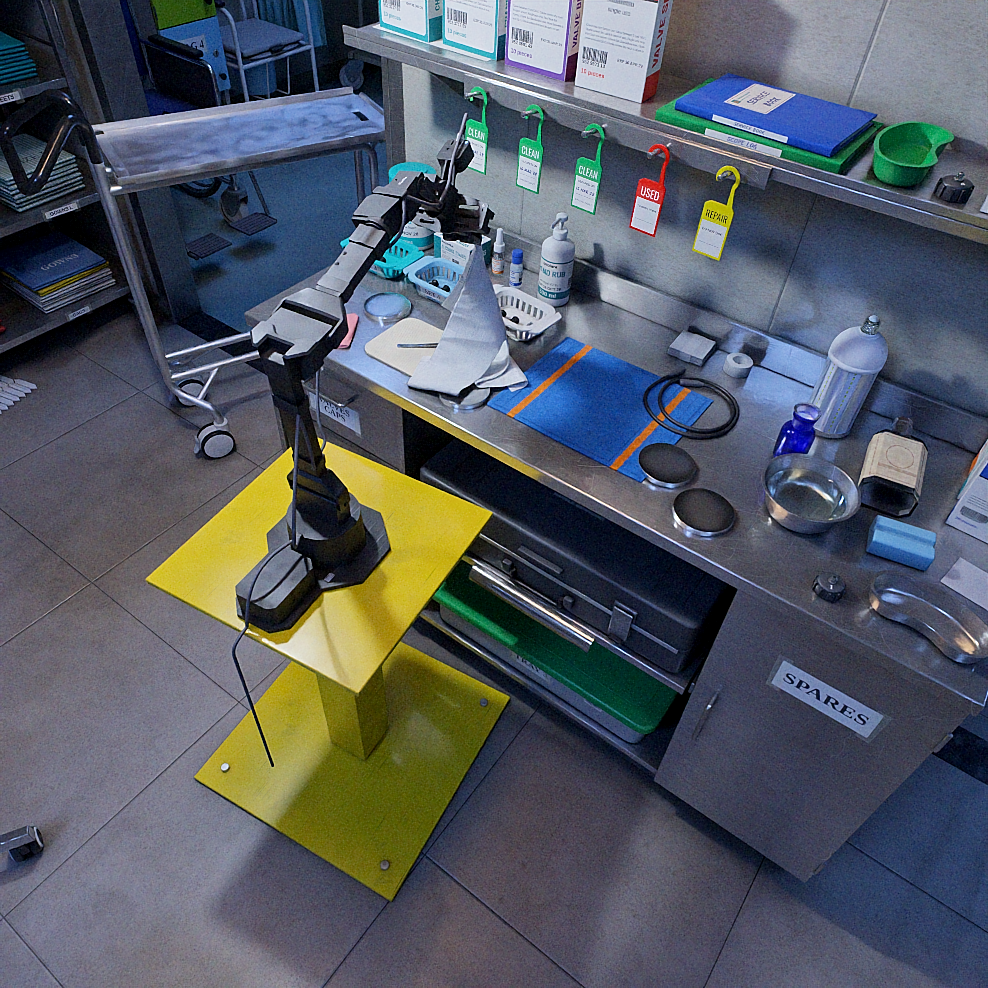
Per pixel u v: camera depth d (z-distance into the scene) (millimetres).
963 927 1663
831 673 1219
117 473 2474
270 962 1560
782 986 1571
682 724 1547
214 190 3646
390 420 1594
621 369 1554
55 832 1715
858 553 1246
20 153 2548
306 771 1817
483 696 1971
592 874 1699
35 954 1555
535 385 1507
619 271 1679
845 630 1141
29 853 1683
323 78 4867
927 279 1321
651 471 1338
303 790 1786
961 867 1748
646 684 1745
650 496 1315
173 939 1581
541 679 1855
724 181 1433
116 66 2431
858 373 1331
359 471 1504
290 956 1568
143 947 1570
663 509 1295
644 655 1509
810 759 1369
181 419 2664
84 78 2476
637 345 1618
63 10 2341
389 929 1609
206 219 3632
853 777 1328
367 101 2318
